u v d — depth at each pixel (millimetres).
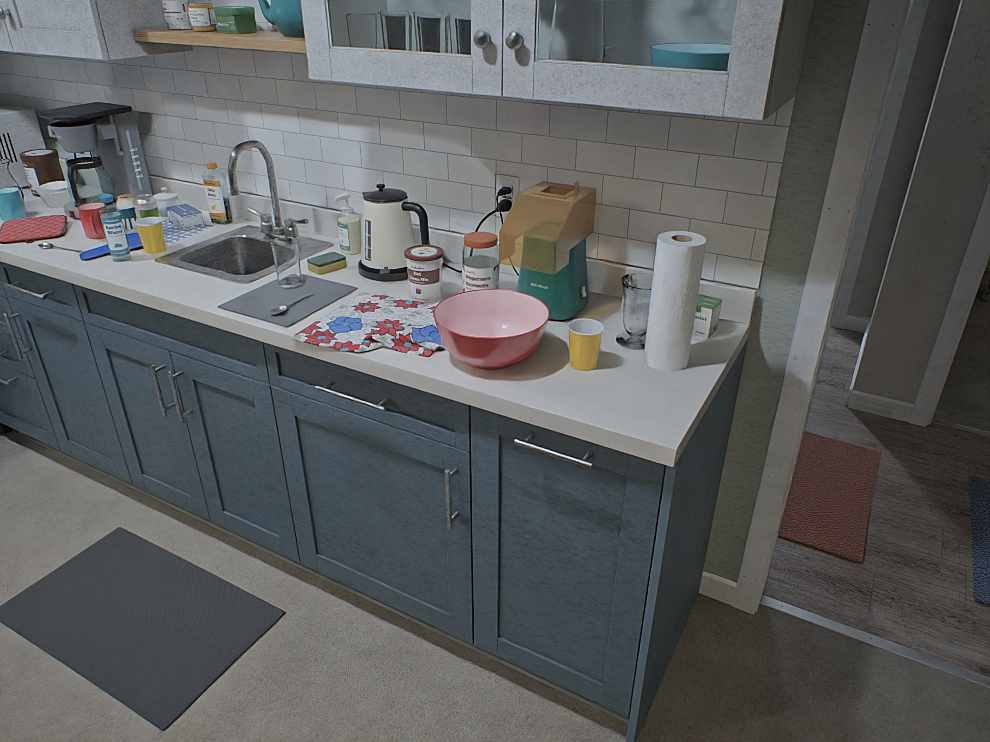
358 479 1869
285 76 2162
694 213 1730
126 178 2513
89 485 2667
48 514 2527
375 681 1941
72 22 2071
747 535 2051
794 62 1414
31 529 2460
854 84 1452
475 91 1532
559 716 1852
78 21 2057
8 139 2698
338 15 1628
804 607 2165
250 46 1920
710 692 1913
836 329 3805
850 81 1466
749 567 2076
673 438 1338
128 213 2353
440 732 1813
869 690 1918
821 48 1467
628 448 1359
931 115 2556
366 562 2011
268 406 1914
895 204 3458
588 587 1620
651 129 1696
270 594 2208
